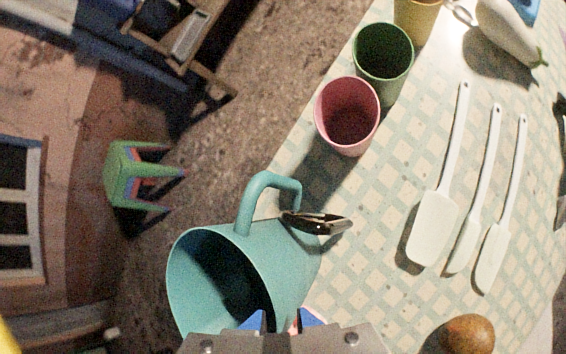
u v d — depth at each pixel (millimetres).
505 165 186
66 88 712
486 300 177
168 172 1258
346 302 274
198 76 1461
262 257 144
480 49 204
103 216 1347
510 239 171
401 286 243
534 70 147
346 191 290
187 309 179
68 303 1247
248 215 153
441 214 218
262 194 346
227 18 1332
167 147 1487
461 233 209
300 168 322
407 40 184
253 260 133
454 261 204
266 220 233
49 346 1020
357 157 287
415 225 231
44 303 941
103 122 1027
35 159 704
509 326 141
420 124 251
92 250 1364
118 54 845
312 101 322
